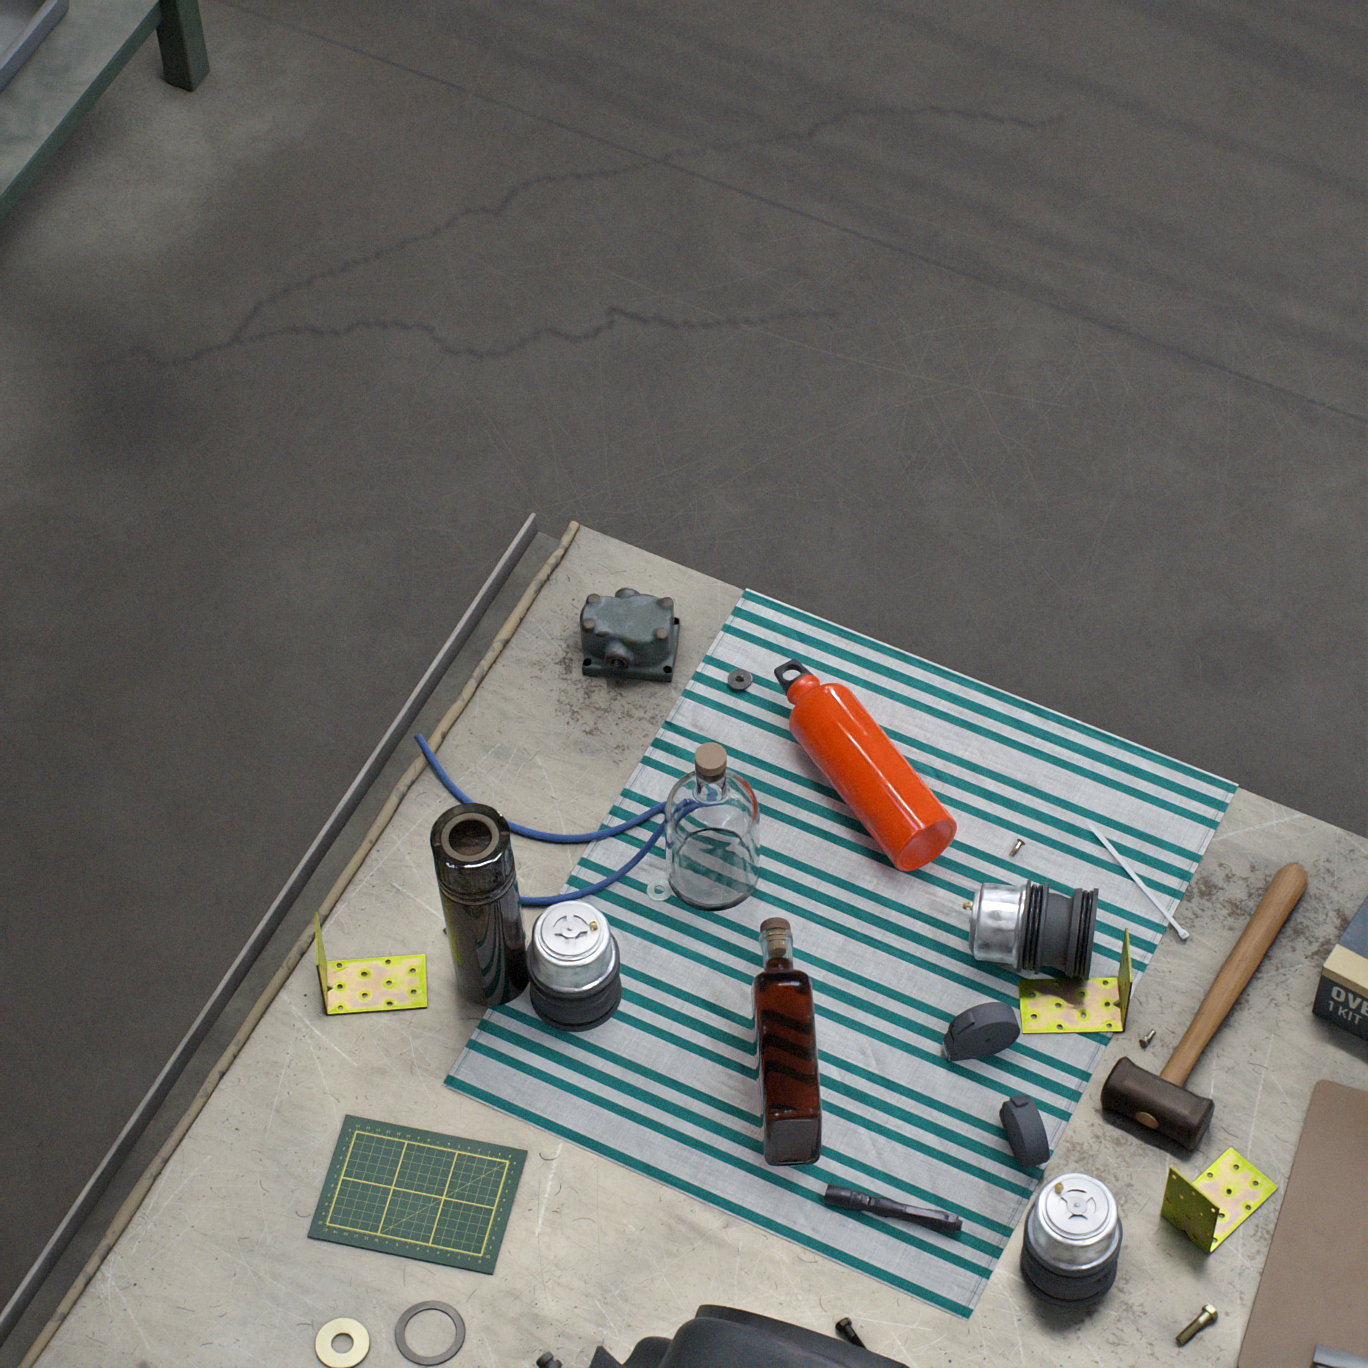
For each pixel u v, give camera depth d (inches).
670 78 215.14
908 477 198.43
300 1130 140.65
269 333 204.82
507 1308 136.37
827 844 147.40
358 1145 140.13
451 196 210.28
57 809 187.44
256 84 215.42
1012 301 205.22
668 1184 139.07
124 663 192.45
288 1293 136.85
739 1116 140.63
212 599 194.66
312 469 199.42
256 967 146.71
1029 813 148.06
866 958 144.43
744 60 215.84
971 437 199.89
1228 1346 135.04
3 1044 179.86
